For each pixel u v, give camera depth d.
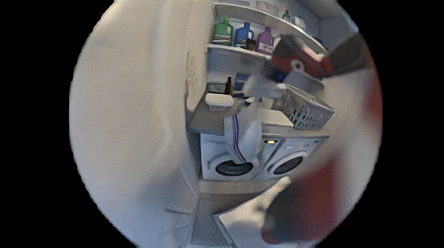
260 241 0.128
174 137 0.272
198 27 0.360
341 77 0.468
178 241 0.150
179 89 0.261
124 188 0.067
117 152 0.073
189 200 0.468
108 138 0.058
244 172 0.886
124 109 0.090
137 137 0.122
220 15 0.616
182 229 0.258
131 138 0.107
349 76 0.345
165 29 0.117
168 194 0.214
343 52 0.072
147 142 0.151
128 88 0.091
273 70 0.267
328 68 0.158
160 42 0.126
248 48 0.631
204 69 0.788
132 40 0.064
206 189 0.948
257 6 0.486
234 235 0.168
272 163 0.831
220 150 0.711
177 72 0.226
